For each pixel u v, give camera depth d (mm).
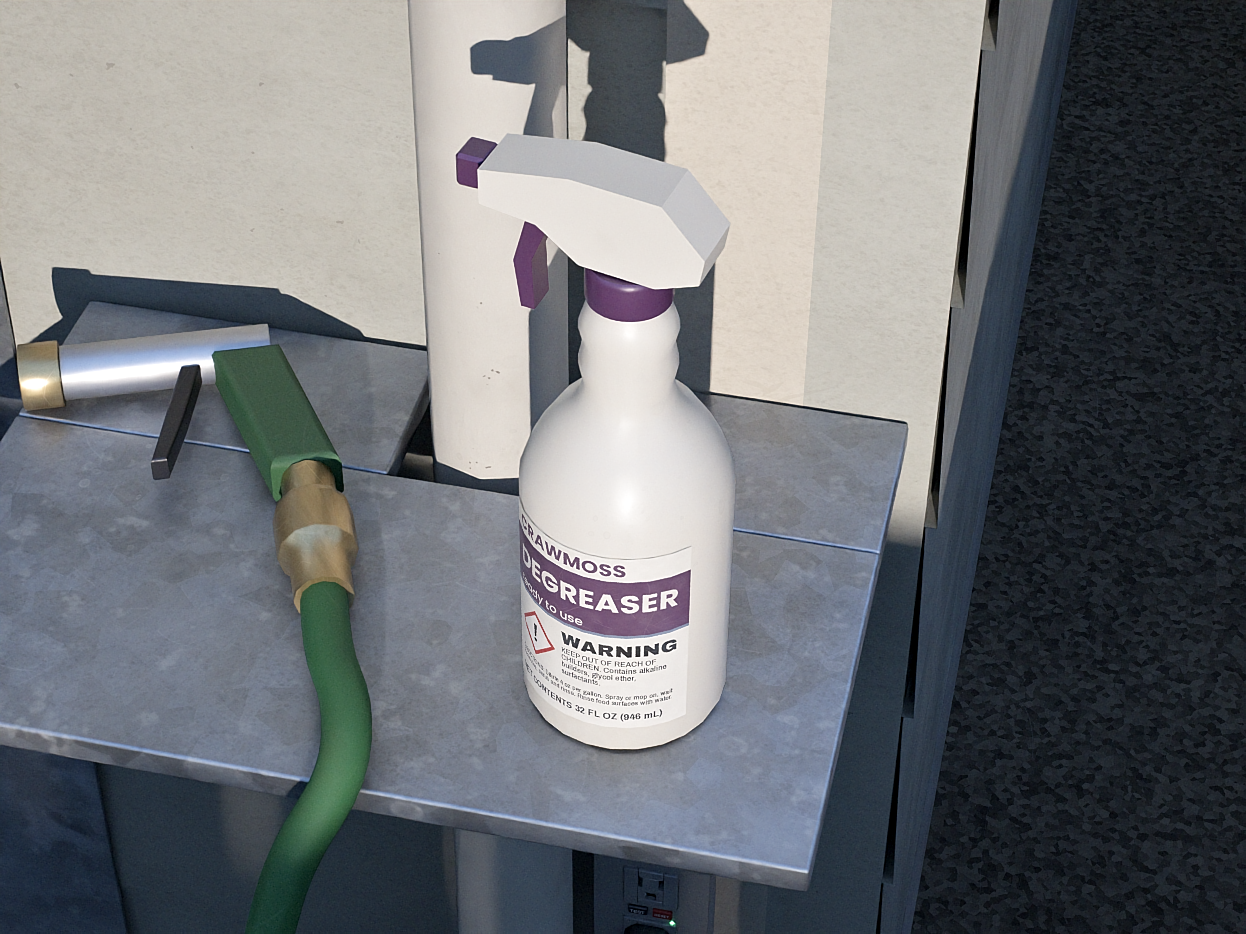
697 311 1256
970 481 1903
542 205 960
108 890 1682
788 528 1210
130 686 1127
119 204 1303
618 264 963
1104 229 2928
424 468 1376
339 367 1298
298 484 1187
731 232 1220
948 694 2165
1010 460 2619
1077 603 2460
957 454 1506
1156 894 2189
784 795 1082
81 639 1149
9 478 1231
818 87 1156
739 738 1107
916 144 1164
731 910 1555
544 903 1462
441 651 1145
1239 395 2702
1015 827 2244
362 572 1184
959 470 1546
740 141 1185
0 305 1355
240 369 1247
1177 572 2494
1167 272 2867
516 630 1156
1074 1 3048
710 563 1045
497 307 1170
